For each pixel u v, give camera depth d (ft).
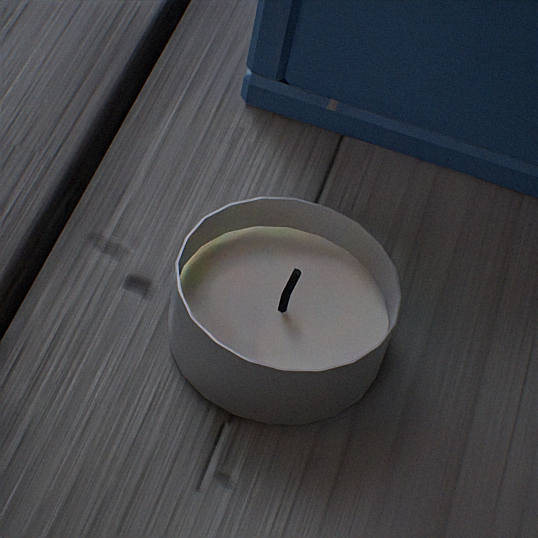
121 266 0.865
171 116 0.955
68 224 0.883
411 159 0.964
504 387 0.851
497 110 0.913
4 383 0.798
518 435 0.830
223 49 1.006
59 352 0.817
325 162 0.950
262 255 0.849
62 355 0.816
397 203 0.936
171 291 0.859
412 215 0.931
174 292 0.808
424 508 0.788
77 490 0.761
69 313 0.836
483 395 0.845
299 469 0.792
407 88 0.921
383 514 0.781
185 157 0.932
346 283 0.845
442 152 0.949
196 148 0.939
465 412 0.835
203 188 0.917
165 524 0.757
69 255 0.864
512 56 0.881
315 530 0.768
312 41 0.917
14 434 0.778
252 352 0.802
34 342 0.819
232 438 0.798
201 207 0.906
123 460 0.778
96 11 1.019
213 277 0.832
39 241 0.883
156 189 0.910
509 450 0.822
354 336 0.820
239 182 0.926
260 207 0.851
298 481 0.787
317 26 0.907
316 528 0.769
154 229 0.888
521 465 0.817
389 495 0.790
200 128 0.952
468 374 0.853
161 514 0.760
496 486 0.805
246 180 0.928
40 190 0.901
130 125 0.944
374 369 0.815
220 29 1.020
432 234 0.922
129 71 0.987
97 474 0.770
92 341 0.826
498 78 0.896
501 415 0.837
